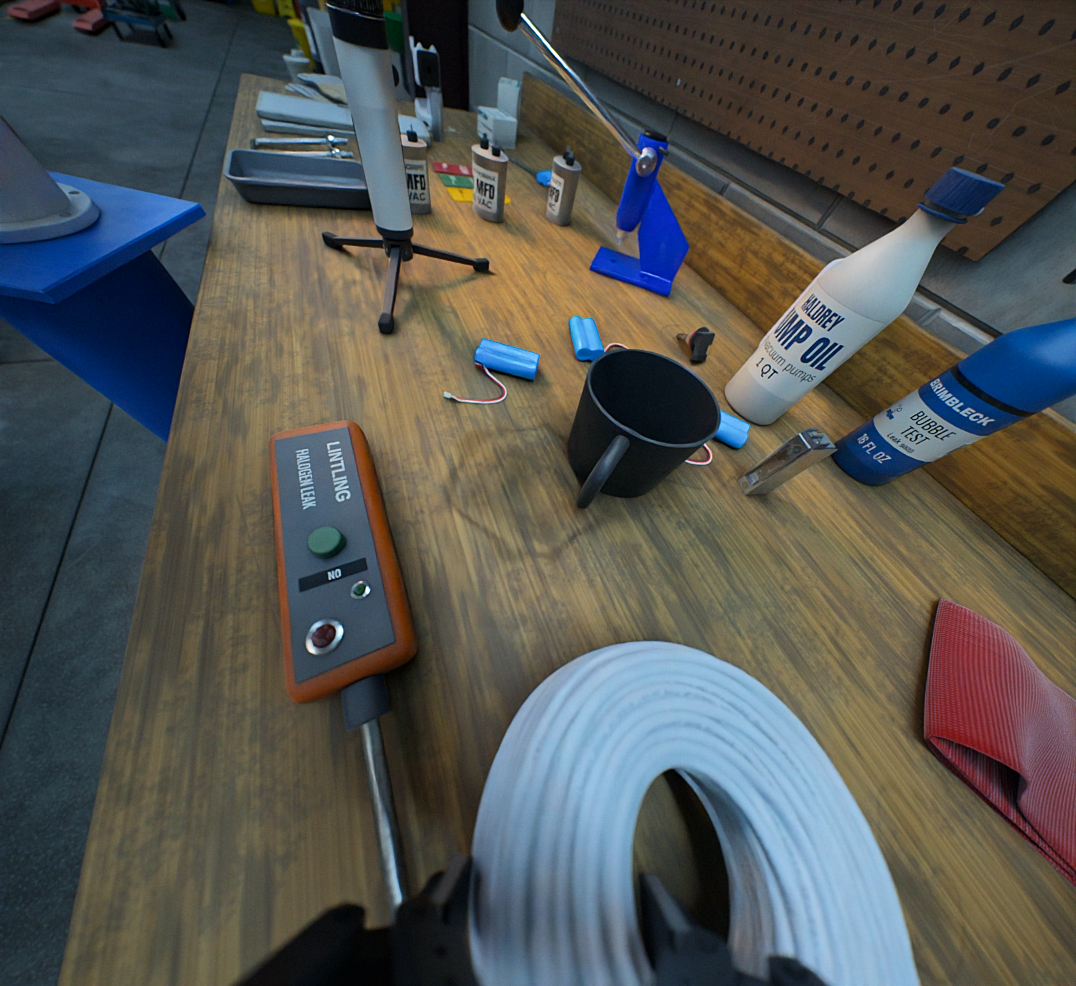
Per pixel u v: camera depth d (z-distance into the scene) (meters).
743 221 0.505
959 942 0.169
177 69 3.499
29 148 2.109
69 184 0.348
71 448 1.111
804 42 0.405
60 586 0.900
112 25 3.618
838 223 0.433
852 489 0.348
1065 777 0.214
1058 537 0.315
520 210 0.617
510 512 0.260
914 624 0.269
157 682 0.169
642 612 0.235
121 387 0.393
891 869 0.180
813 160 0.423
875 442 0.329
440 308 0.397
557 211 0.592
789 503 0.320
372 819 0.156
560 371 0.371
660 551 0.265
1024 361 0.240
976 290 0.347
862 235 0.415
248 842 0.146
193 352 0.293
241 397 0.275
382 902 0.143
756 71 0.456
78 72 2.962
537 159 0.826
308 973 0.065
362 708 0.156
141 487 1.081
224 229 0.408
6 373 1.220
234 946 0.131
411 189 0.501
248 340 0.312
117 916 0.130
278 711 0.172
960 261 0.351
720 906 0.161
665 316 0.487
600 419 0.224
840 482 0.351
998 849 0.194
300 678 0.152
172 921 0.131
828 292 0.280
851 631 0.256
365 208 0.502
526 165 0.781
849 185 0.399
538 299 0.449
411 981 0.060
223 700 0.170
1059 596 0.316
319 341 0.329
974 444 0.349
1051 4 0.266
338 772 0.163
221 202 0.442
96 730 0.765
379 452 0.269
